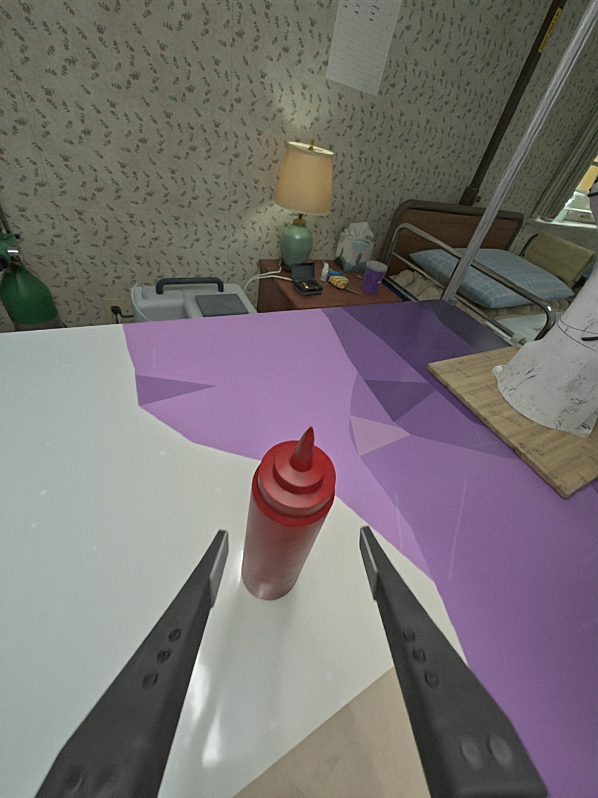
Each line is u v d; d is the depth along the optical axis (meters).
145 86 0.877
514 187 1.745
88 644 0.246
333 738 0.235
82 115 0.861
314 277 1.215
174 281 1.049
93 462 0.352
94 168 0.941
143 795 0.070
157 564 0.294
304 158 1.015
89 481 0.336
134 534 0.308
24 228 0.959
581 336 0.470
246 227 1.247
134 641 0.252
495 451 0.490
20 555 0.278
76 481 0.334
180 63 0.878
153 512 0.326
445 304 0.873
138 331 0.532
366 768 0.227
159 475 0.356
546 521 0.414
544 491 0.450
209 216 1.163
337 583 0.312
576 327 0.475
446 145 1.398
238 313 1.046
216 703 0.236
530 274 1.357
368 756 0.232
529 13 1.194
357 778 0.223
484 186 1.646
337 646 0.275
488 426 0.526
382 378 0.570
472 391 0.574
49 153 0.880
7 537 0.286
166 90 0.901
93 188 0.969
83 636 0.249
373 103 1.159
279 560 0.224
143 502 0.332
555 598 0.343
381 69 1.099
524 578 0.352
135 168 0.982
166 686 0.085
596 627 0.329
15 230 0.953
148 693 0.083
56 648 0.241
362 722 0.244
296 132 1.111
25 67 0.768
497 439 0.511
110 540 0.300
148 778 0.072
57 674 0.231
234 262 1.318
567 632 0.320
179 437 0.397
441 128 1.337
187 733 0.223
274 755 0.223
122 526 0.311
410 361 0.629
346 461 0.421
